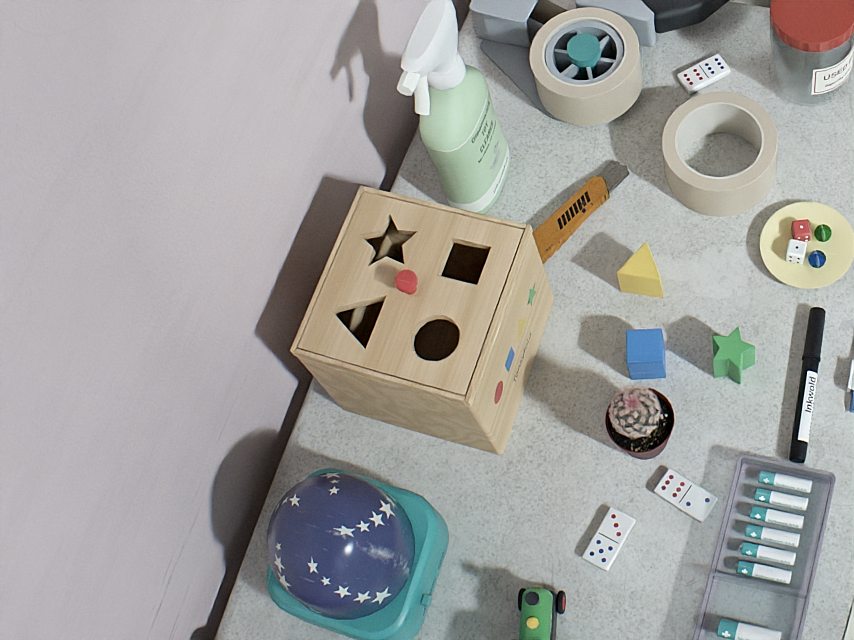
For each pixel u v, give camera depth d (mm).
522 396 974
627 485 929
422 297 884
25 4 585
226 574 893
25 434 623
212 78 793
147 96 718
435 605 868
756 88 1156
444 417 888
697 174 1045
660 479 926
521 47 1182
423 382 843
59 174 637
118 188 699
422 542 849
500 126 1074
